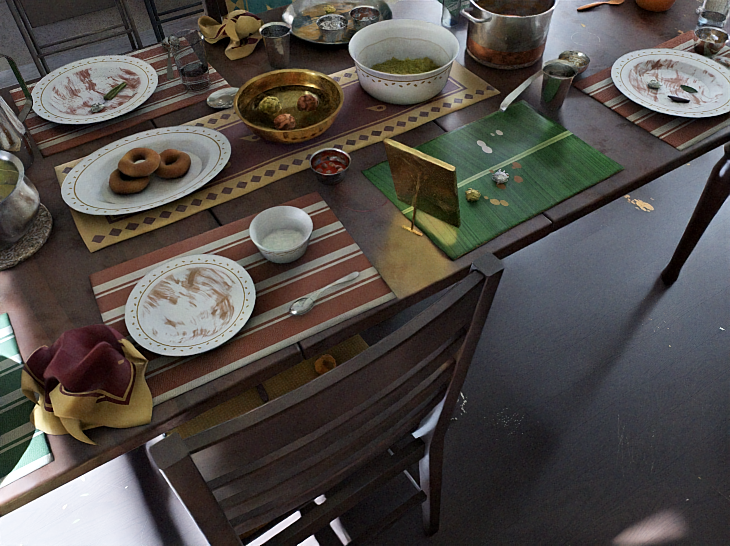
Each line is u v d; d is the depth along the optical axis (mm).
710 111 1243
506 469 1562
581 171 1160
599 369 1752
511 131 1247
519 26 1319
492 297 778
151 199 1096
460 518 1484
